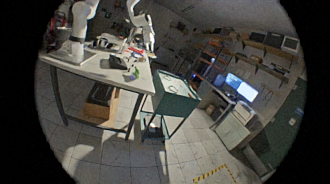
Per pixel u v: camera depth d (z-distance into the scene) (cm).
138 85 61.0
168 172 77.5
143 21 66.1
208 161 107.8
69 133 56.5
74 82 113.2
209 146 138.6
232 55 243.9
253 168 105.3
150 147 99.5
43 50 103.0
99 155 60.6
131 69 77.8
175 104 79.5
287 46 89.9
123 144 86.2
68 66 36.6
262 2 88.9
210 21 325.9
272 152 89.8
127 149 83.3
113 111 99.5
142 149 92.3
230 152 138.2
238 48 231.4
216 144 148.9
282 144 79.7
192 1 239.9
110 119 87.9
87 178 36.2
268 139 108.7
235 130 142.2
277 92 120.2
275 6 73.1
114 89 105.4
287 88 101.3
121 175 55.4
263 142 115.3
